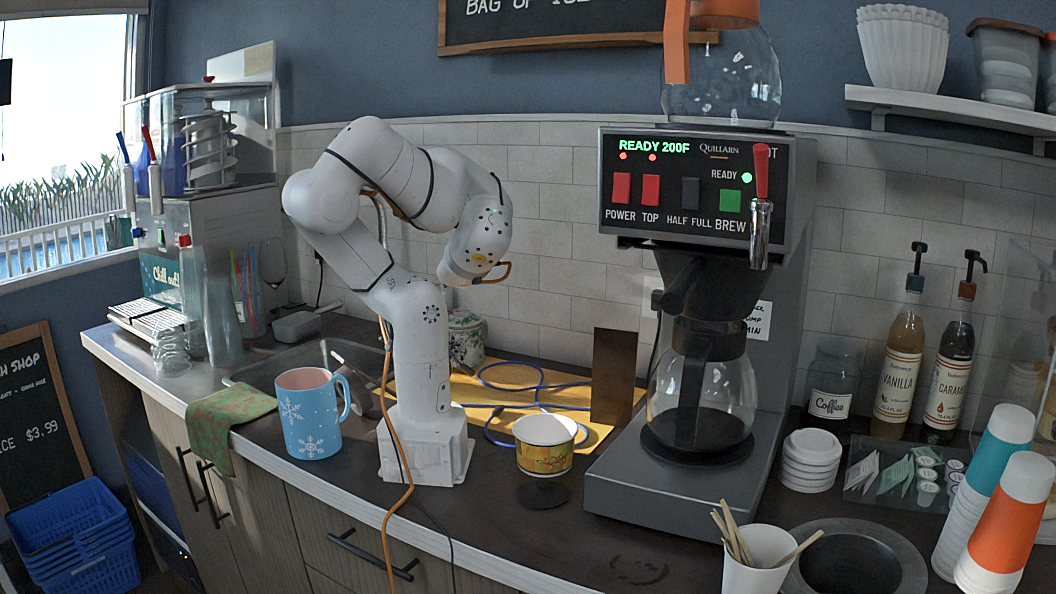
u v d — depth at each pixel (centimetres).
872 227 92.4
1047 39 56.9
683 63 59.7
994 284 82.2
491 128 125.3
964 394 82.3
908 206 88.3
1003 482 42.9
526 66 119.7
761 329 86.0
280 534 99.2
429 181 77.3
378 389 114.3
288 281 170.6
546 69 117.7
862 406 99.1
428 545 73.4
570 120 115.9
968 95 79.1
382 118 141.2
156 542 154.2
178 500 126.3
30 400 150.2
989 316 83.6
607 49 110.5
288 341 136.8
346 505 80.5
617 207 64.9
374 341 140.7
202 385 111.3
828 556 68.4
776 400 87.0
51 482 152.9
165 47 190.5
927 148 84.3
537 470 85.5
